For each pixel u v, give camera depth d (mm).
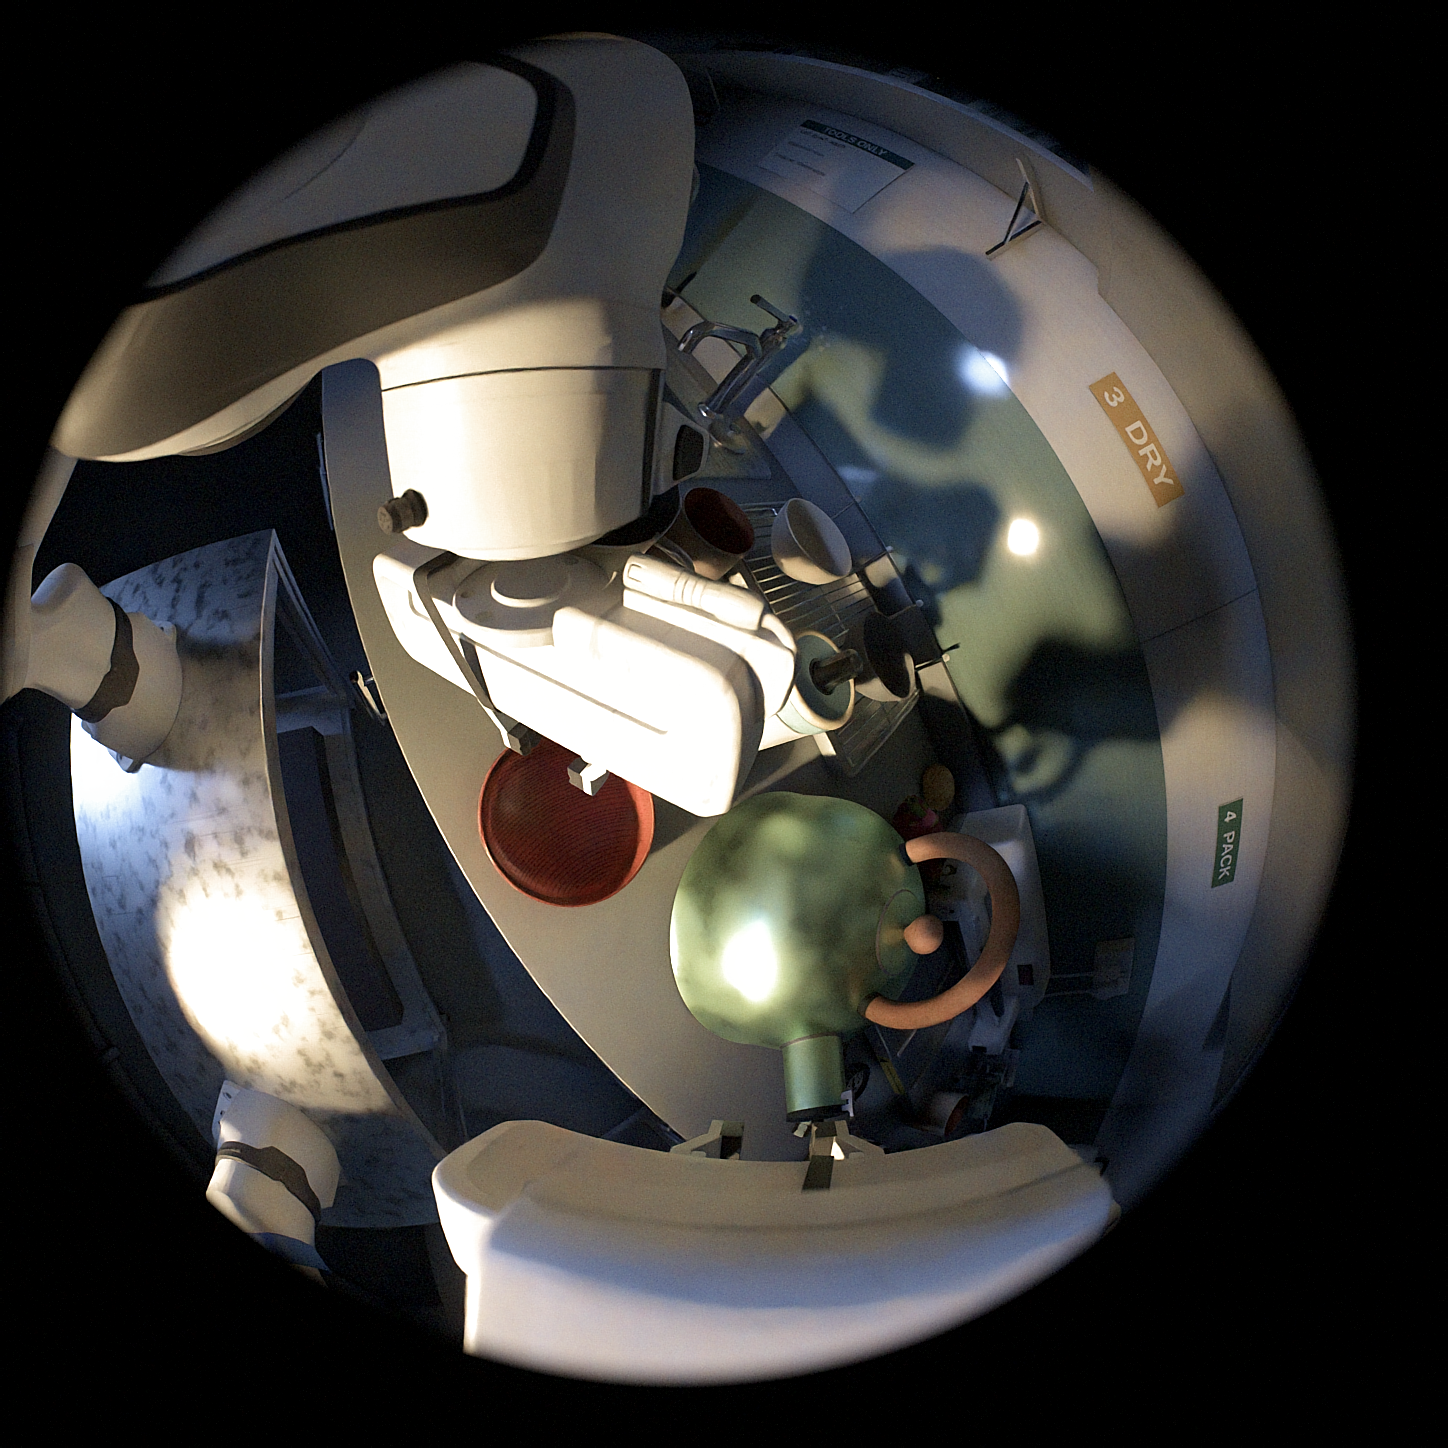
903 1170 59
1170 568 239
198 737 244
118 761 154
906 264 295
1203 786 245
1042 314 212
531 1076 847
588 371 75
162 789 199
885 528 541
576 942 269
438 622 152
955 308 295
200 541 678
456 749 268
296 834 597
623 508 110
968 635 508
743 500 517
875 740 461
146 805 178
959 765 575
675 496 241
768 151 245
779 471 597
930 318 328
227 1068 126
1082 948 442
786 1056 233
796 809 324
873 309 373
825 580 422
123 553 429
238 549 301
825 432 536
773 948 245
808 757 438
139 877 145
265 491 843
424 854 932
